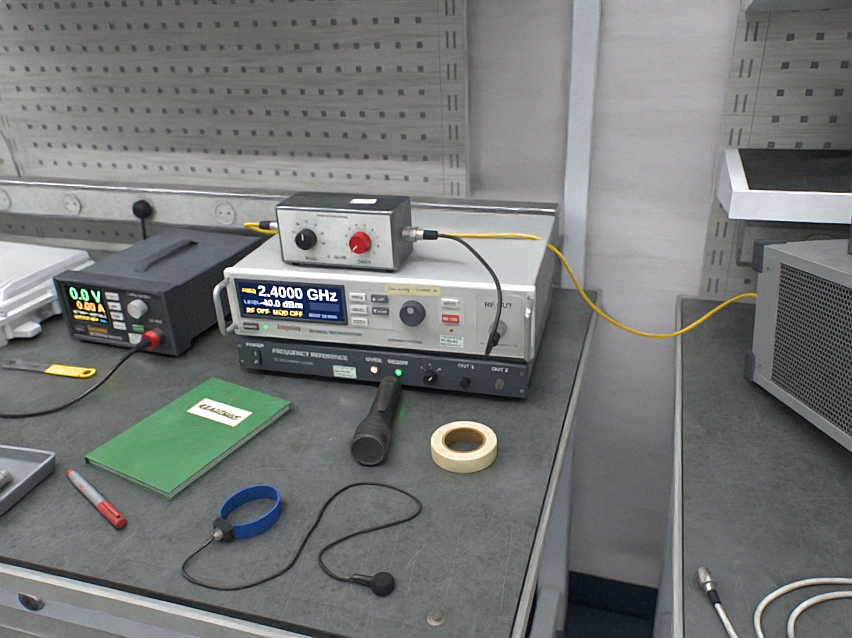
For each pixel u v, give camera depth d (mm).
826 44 1015
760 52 1043
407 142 1266
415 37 1182
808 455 832
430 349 948
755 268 926
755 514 748
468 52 1225
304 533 751
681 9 1102
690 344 1082
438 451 837
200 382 1044
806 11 1005
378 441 834
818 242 902
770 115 1074
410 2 1161
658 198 1235
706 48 1114
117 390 1035
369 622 644
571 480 1419
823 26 1007
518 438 885
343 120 1285
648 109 1177
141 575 709
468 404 959
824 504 758
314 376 1045
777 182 928
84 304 1138
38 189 1512
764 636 615
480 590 672
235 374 1061
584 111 1154
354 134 1290
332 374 1013
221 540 747
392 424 925
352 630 636
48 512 801
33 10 1382
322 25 1221
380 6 1178
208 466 853
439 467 840
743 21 1033
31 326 1192
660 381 1386
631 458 1483
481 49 1216
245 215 1382
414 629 635
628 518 1552
